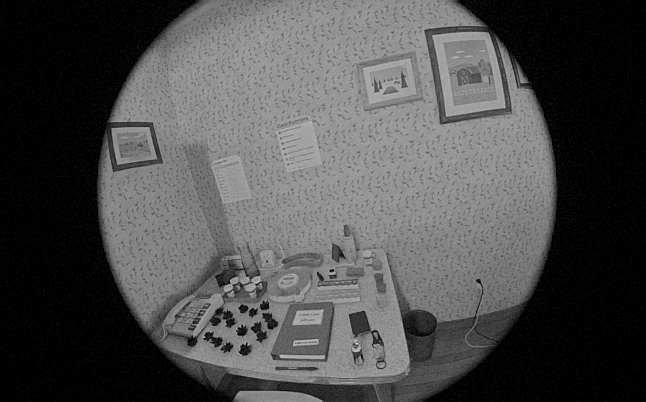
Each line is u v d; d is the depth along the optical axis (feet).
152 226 3.084
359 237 3.911
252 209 4.114
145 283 2.734
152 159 3.237
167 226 3.378
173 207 3.575
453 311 4.009
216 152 3.934
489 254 3.601
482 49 2.787
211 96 3.675
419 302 4.068
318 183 3.774
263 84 3.487
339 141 3.535
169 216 3.456
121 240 2.496
